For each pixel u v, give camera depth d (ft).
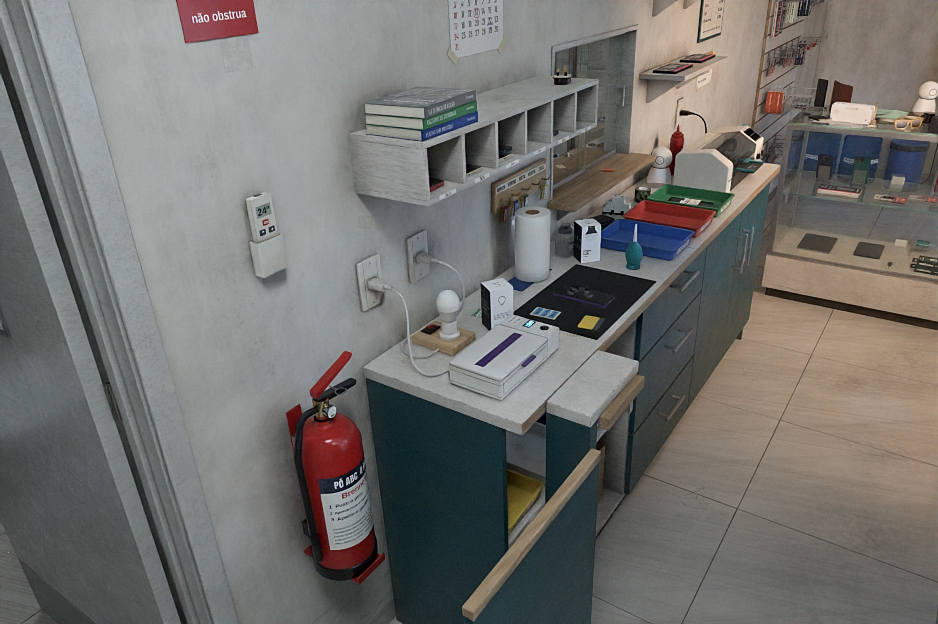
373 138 4.759
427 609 6.444
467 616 3.796
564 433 5.050
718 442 9.066
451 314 5.623
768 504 8.036
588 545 5.172
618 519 7.929
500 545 5.455
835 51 17.963
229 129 4.078
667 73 8.685
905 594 6.866
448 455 5.383
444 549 5.910
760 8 12.693
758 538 7.586
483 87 6.091
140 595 5.034
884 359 10.660
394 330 5.825
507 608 4.155
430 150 5.070
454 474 5.433
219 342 4.365
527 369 5.268
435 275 6.135
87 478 4.681
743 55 12.475
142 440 4.232
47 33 3.143
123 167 3.607
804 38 16.307
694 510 8.003
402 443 5.659
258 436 4.821
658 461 8.784
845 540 7.508
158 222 3.839
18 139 3.512
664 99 9.752
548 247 6.745
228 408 4.545
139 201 3.721
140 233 3.767
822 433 9.139
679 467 8.666
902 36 17.047
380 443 5.833
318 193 4.770
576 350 5.646
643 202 8.439
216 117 3.989
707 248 8.134
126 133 3.580
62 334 3.940
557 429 5.074
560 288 6.584
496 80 6.232
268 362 4.742
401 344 5.823
